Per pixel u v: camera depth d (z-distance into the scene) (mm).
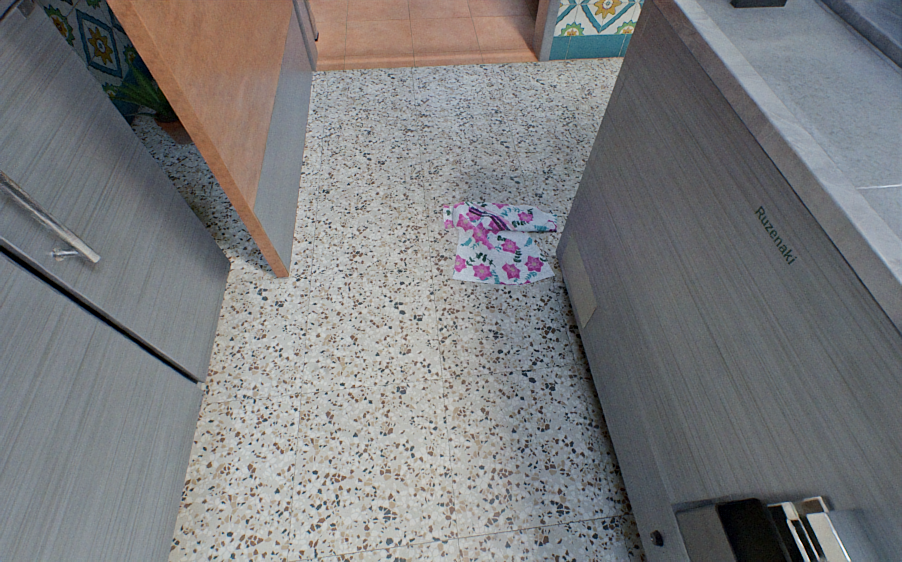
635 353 892
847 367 439
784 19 679
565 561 1001
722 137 588
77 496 674
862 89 579
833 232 442
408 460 1112
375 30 2267
